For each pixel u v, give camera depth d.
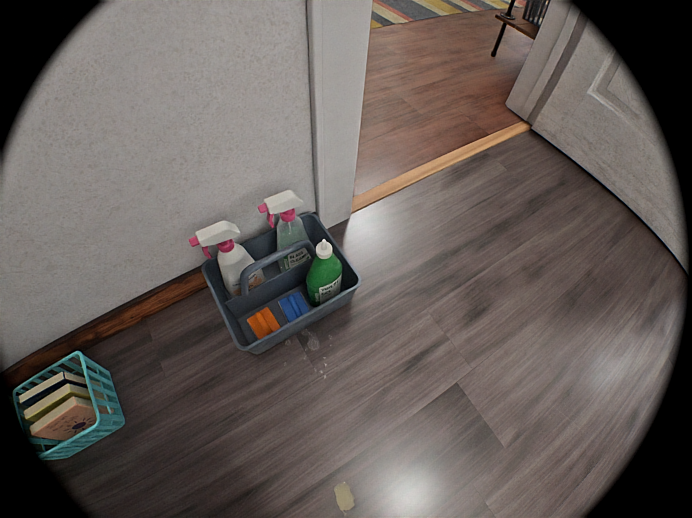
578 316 0.777
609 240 0.905
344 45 0.474
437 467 0.608
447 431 0.643
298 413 0.656
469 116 1.180
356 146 0.687
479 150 1.073
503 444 0.628
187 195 0.557
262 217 0.723
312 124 0.584
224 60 0.409
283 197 0.589
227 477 0.590
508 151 1.086
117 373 0.680
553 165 1.063
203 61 0.395
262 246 0.774
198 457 0.605
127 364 0.692
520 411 0.662
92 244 0.514
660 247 0.902
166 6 0.316
